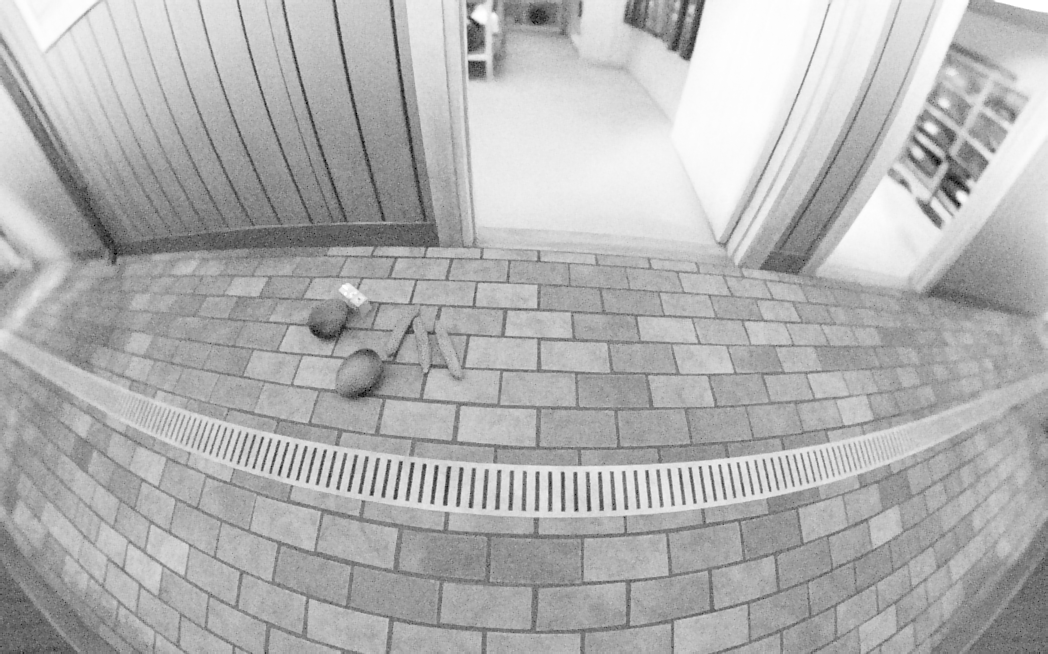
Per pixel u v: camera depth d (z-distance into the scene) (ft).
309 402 2.724
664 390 2.972
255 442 2.423
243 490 2.160
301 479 2.299
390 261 3.835
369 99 2.580
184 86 2.067
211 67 2.017
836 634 1.432
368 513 2.223
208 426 2.429
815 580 1.807
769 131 2.988
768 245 3.708
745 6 3.000
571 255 3.996
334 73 2.349
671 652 1.643
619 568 2.063
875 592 1.558
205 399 2.595
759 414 2.815
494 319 3.389
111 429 2.127
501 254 3.958
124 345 2.814
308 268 3.730
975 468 2.002
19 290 3.183
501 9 8.792
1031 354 3.257
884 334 3.473
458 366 2.941
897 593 1.464
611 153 5.717
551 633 1.782
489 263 3.855
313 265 3.762
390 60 2.319
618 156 5.663
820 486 2.328
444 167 3.152
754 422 2.767
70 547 1.115
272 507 2.124
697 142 4.998
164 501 1.887
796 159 2.775
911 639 1.079
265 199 3.358
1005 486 1.640
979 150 5.489
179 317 3.174
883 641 1.204
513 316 3.421
